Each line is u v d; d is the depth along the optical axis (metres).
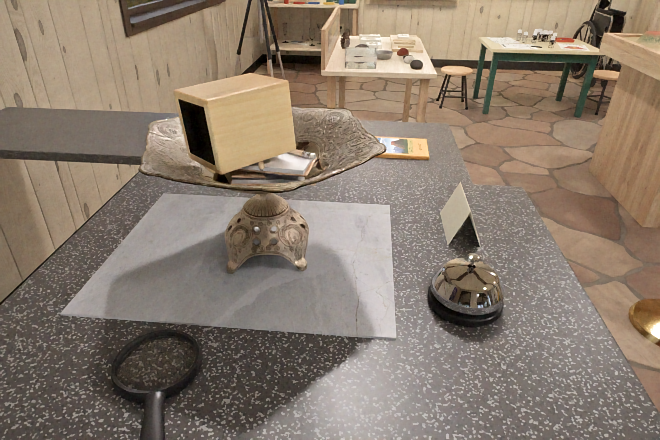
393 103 4.397
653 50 2.295
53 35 1.984
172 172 0.474
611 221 2.532
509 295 0.561
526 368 0.464
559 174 3.051
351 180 0.833
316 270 0.596
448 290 0.511
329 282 0.575
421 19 5.461
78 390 0.437
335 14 2.895
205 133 0.540
